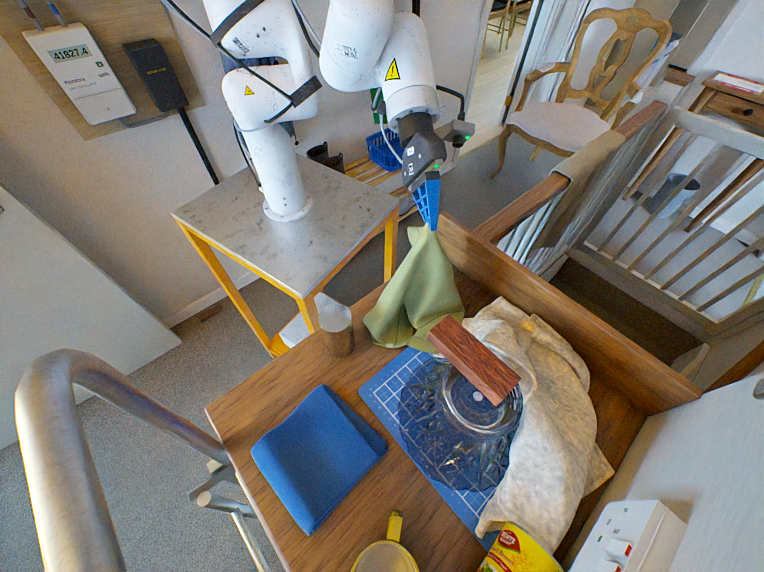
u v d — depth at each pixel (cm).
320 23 122.5
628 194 230.2
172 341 152.4
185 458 128.4
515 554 37.4
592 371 57.7
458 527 44.2
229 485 123.3
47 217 103.4
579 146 188.4
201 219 78.6
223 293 172.5
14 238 90.0
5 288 95.7
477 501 45.8
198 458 128.5
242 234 76.0
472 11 169.2
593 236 211.2
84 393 137.3
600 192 164.6
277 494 45.0
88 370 24.4
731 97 169.2
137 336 137.5
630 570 28.4
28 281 98.6
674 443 42.2
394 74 41.6
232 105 57.6
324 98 143.0
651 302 180.5
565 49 232.3
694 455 37.2
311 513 42.4
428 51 42.6
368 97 158.6
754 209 200.3
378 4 34.3
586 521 45.3
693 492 33.0
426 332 60.8
